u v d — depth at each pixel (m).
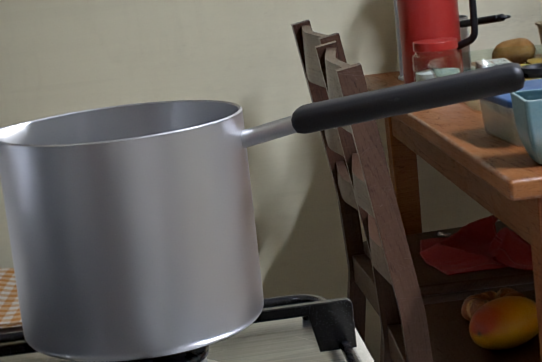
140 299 0.722
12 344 0.788
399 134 2.713
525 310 1.989
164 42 2.830
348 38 2.869
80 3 2.798
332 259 2.952
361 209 2.214
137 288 0.721
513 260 2.449
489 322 1.968
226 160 0.742
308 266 2.949
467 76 0.729
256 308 0.772
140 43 2.825
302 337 0.873
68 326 0.733
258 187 2.906
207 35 2.837
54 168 0.714
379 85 2.678
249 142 0.761
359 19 2.865
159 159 0.713
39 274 0.737
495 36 2.902
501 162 1.806
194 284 0.731
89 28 2.809
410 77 2.536
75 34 2.808
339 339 0.808
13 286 2.653
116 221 0.714
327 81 2.018
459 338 2.085
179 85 2.849
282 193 2.914
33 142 0.813
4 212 2.858
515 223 1.898
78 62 2.819
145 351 0.728
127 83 2.837
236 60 2.853
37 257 0.735
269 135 0.758
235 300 0.751
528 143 1.758
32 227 0.733
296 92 2.878
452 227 2.967
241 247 0.756
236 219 0.751
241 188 0.757
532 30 2.908
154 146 0.711
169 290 0.725
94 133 0.839
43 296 0.739
